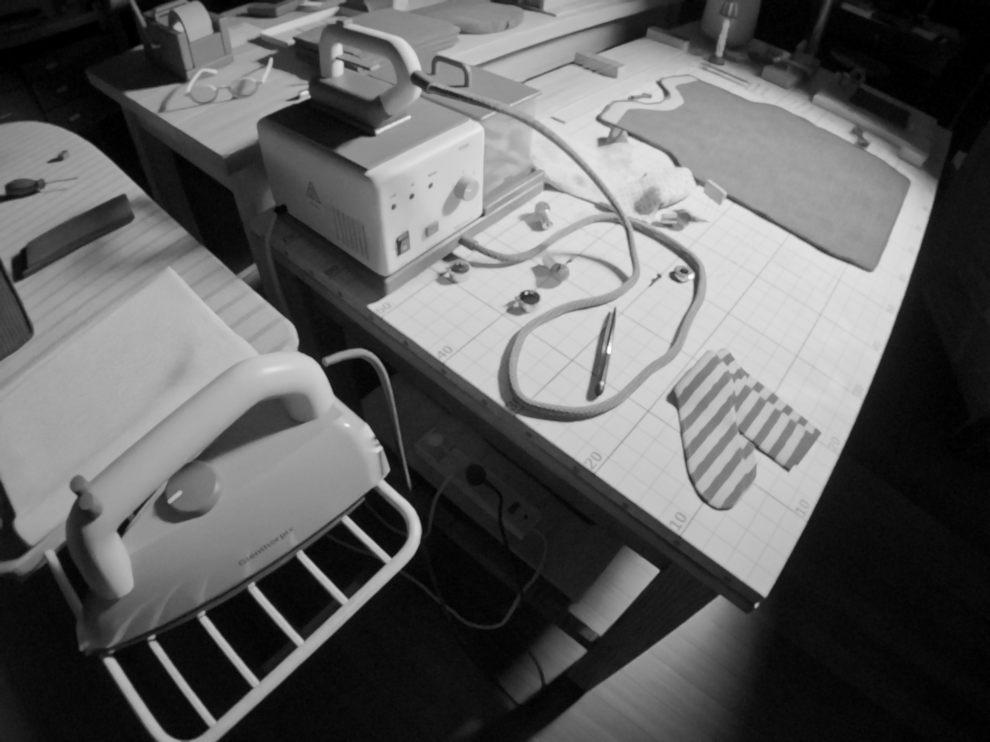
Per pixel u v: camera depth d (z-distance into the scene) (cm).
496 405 59.1
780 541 50.4
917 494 143.0
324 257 71.4
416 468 112.8
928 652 114.9
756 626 121.3
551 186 83.0
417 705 109.5
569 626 97.1
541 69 119.1
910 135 107.0
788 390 61.6
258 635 115.8
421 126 60.2
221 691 107.2
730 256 75.4
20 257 58.2
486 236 75.0
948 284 154.6
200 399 32.0
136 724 99.7
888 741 102.7
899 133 106.6
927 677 111.1
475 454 115.1
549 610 98.8
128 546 32.8
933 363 175.2
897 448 152.7
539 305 66.7
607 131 94.8
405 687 111.7
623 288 68.5
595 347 64.0
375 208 56.7
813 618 122.1
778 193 85.8
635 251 70.8
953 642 116.1
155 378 48.3
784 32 297.7
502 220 77.3
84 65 183.2
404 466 57.5
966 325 144.5
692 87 109.6
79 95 190.1
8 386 46.7
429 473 112.1
